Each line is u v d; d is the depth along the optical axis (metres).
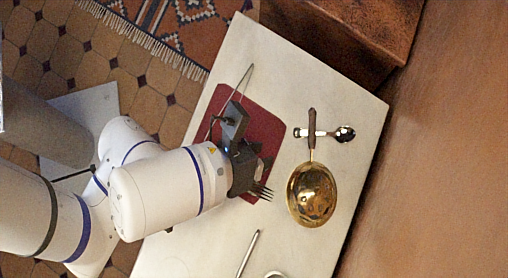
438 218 0.508
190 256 0.906
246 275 0.901
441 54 0.728
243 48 0.966
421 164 0.643
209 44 1.797
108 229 0.744
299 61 0.962
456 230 0.447
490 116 0.456
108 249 0.758
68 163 1.574
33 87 1.782
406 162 0.724
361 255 0.791
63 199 0.624
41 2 1.834
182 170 0.686
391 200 0.733
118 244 1.694
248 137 0.937
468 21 0.635
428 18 0.914
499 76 0.463
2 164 0.496
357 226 0.906
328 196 0.864
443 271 0.443
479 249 0.383
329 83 0.955
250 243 0.897
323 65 0.961
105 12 1.824
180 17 1.813
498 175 0.395
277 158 0.934
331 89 0.954
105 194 0.738
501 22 0.504
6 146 1.747
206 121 0.941
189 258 0.906
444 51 0.715
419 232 0.554
